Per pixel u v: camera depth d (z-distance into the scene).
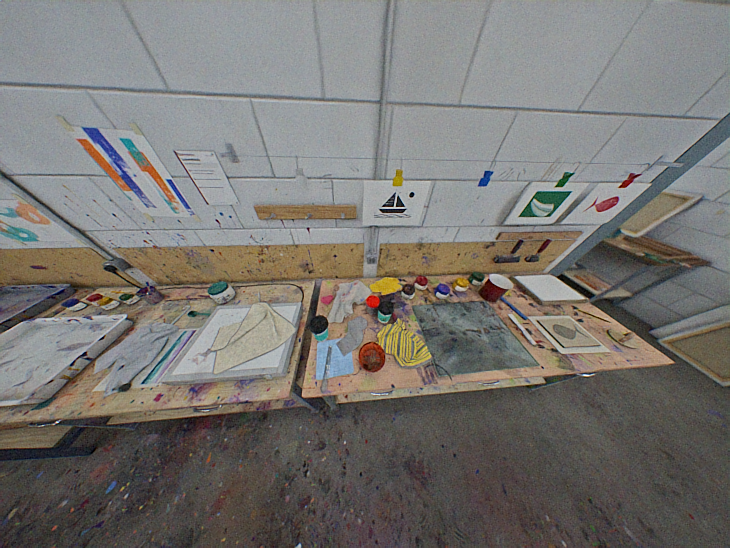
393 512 0.871
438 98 0.550
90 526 0.818
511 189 0.784
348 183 0.710
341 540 0.807
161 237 0.815
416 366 0.698
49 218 0.712
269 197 0.725
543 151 0.684
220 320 0.782
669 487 0.957
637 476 0.986
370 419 1.152
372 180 0.712
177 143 0.577
